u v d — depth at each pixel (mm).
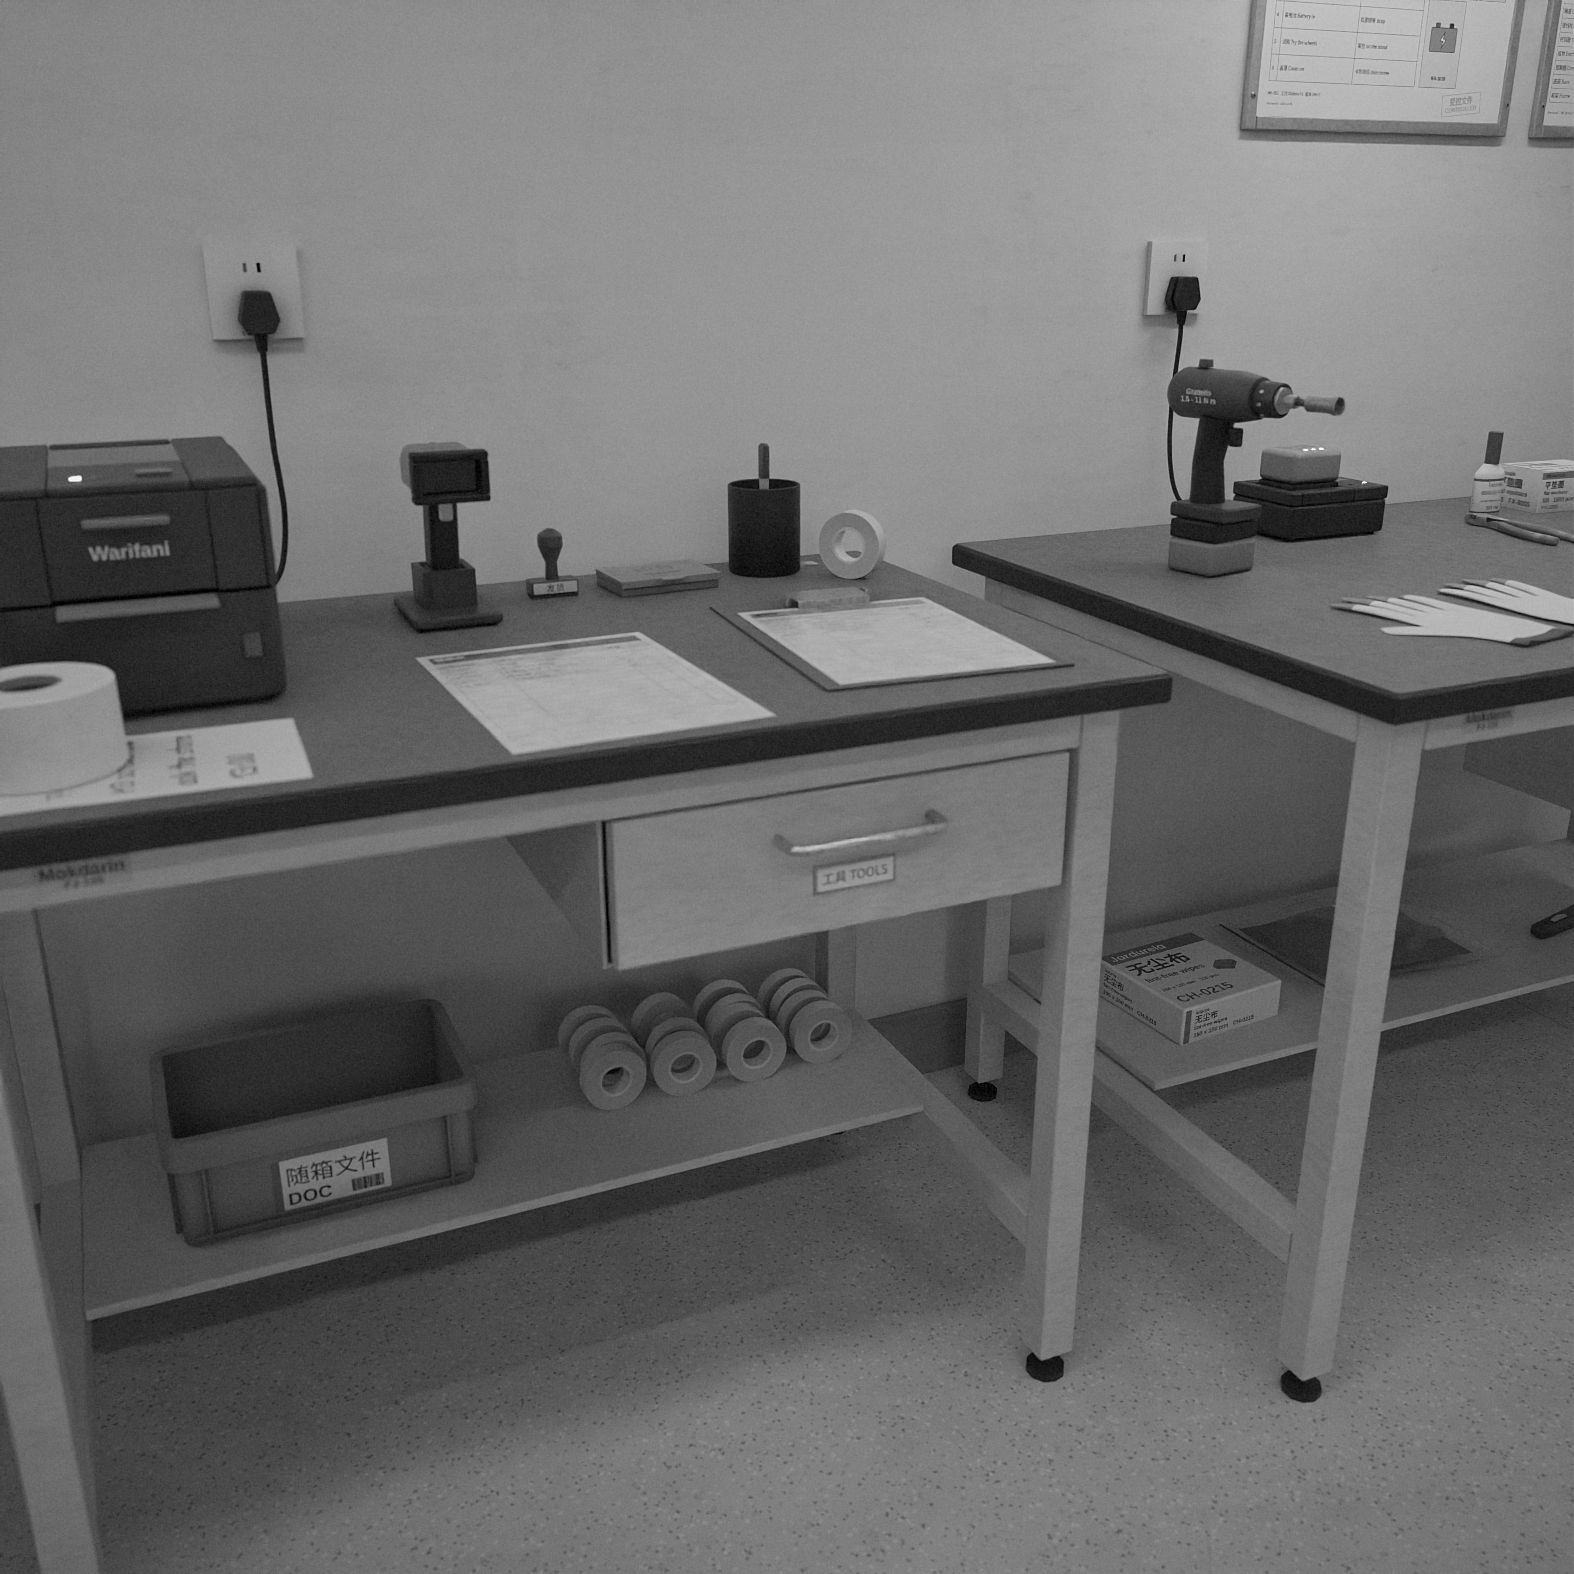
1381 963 1370
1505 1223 1807
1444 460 2188
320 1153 1482
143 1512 1404
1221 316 1959
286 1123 1448
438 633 1436
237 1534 1379
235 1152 1435
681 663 1330
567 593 1580
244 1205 1467
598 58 1556
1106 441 1946
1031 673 1299
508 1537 1375
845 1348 1607
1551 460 2116
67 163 1398
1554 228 2138
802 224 1697
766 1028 1729
